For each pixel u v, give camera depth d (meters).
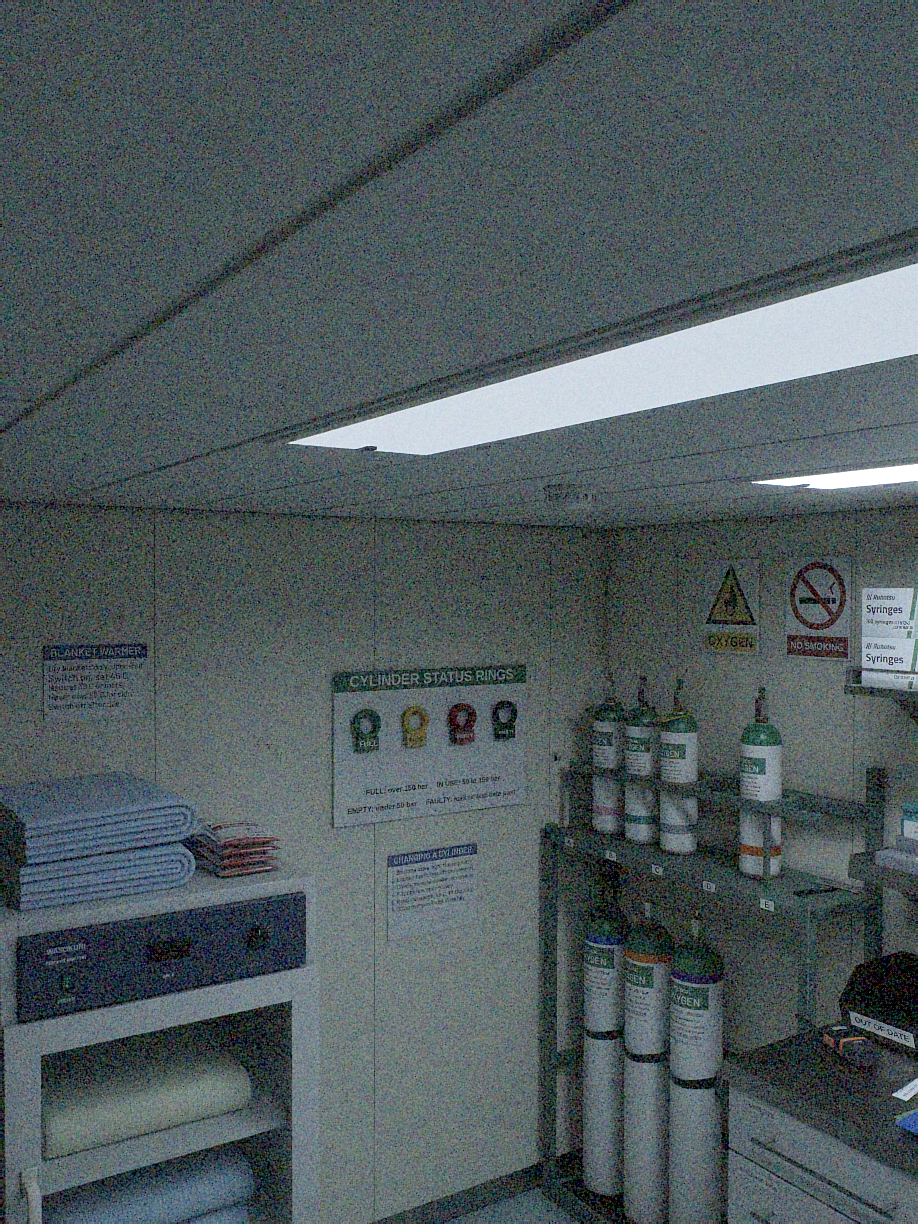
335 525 2.869
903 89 0.431
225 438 1.420
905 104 0.444
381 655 2.954
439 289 0.718
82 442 1.462
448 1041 3.102
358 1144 2.948
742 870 2.692
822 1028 2.258
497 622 3.164
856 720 2.608
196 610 2.666
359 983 2.939
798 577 2.746
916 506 2.466
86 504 2.506
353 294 0.731
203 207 0.566
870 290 0.706
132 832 2.089
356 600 2.908
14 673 2.437
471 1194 3.156
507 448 1.517
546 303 0.752
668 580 3.150
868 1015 2.278
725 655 2.965
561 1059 3.246
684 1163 2.858
